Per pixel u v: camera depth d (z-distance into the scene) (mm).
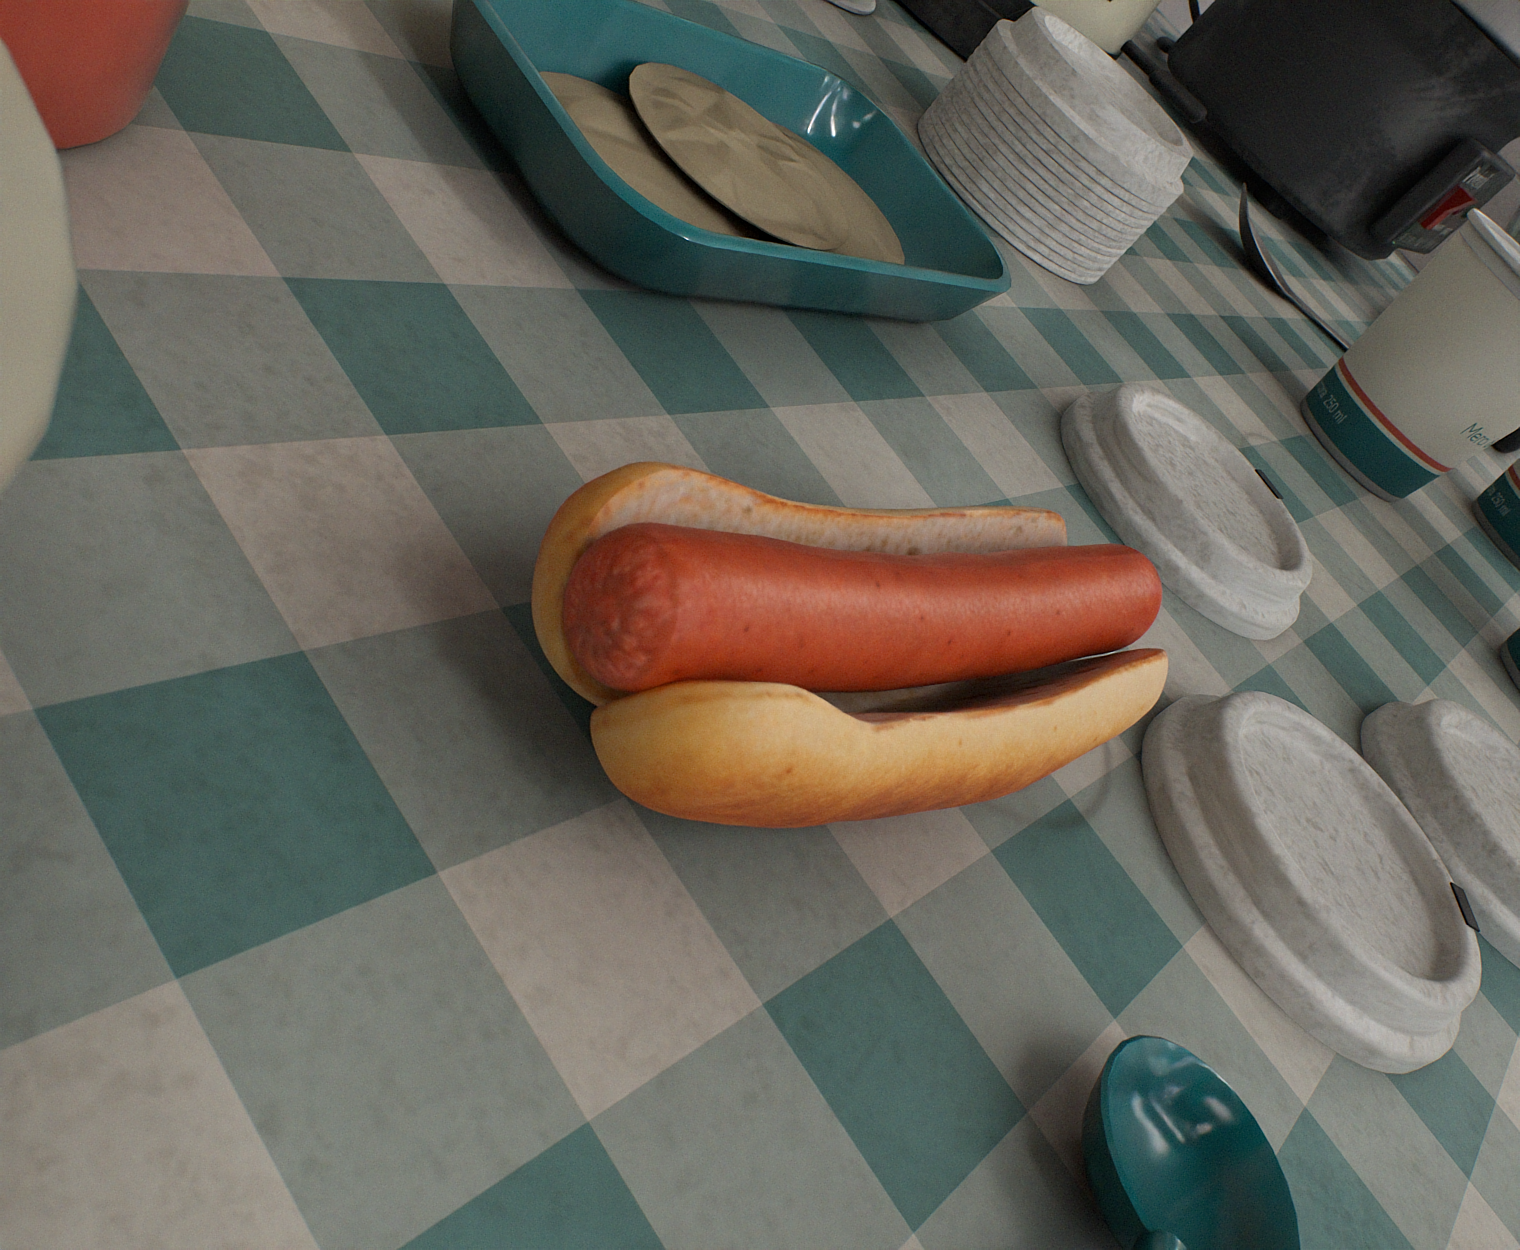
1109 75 479
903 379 324
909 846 211
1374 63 755
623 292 267
